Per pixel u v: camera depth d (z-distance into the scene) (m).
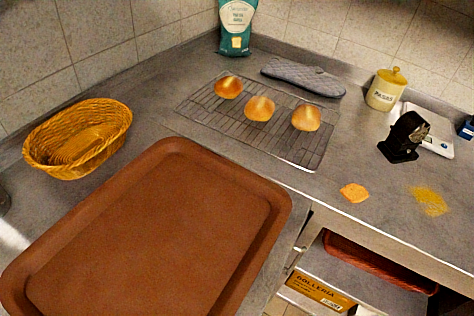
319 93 0.840
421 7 0.719
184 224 0.480
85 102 0.594
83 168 0.501
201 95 0.781
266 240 0.456
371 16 0.807
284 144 0.638
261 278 0.431
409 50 0.811
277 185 0.546
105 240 0.439
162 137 0.636
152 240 0.451
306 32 0.945
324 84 0.862
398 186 0.616
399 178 0.635
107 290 0.383
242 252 0.456
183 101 0.713
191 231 0.472
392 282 0.818
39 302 0.352
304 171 0.613
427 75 0.828
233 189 0.548
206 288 0.407
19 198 0.470
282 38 1.004
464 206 0.595
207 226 0.483
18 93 0.491
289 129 0.717
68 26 0.525
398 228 0.531
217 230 0.479
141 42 0.738
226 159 0.580
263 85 0.821
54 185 0.503
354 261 0.795
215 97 0.782
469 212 0.583
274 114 0.722
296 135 0.702
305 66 0.941
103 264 0.410
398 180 0.630
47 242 0.403
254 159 0.621
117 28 0.643
